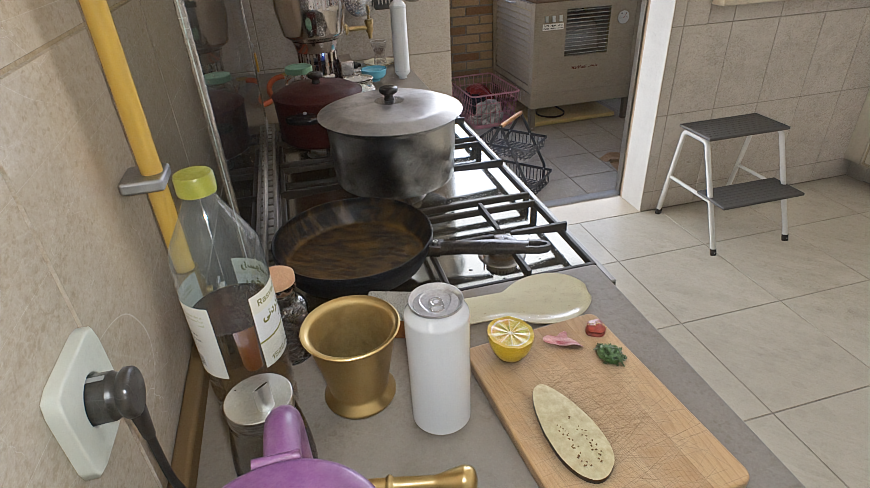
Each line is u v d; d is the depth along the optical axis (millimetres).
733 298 2185
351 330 647
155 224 638
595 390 614
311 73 1326
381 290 809
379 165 1039
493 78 4291
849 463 1536
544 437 563
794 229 2612
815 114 2808
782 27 2496
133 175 549
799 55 2598
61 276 394
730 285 2258
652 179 2736
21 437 314
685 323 2069
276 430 346
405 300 744
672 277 2322
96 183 487
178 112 860
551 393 595
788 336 1985
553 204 2924
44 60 428
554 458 541
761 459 551
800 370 1841
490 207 1070
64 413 344
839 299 2152
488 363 657
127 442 456
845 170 3073
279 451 334
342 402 614
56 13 467
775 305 2137
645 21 2515
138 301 539
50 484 335
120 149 565
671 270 2366
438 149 1066
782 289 2221
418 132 1000
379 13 2006
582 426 558
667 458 536
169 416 570
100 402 375
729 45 2469
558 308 761
